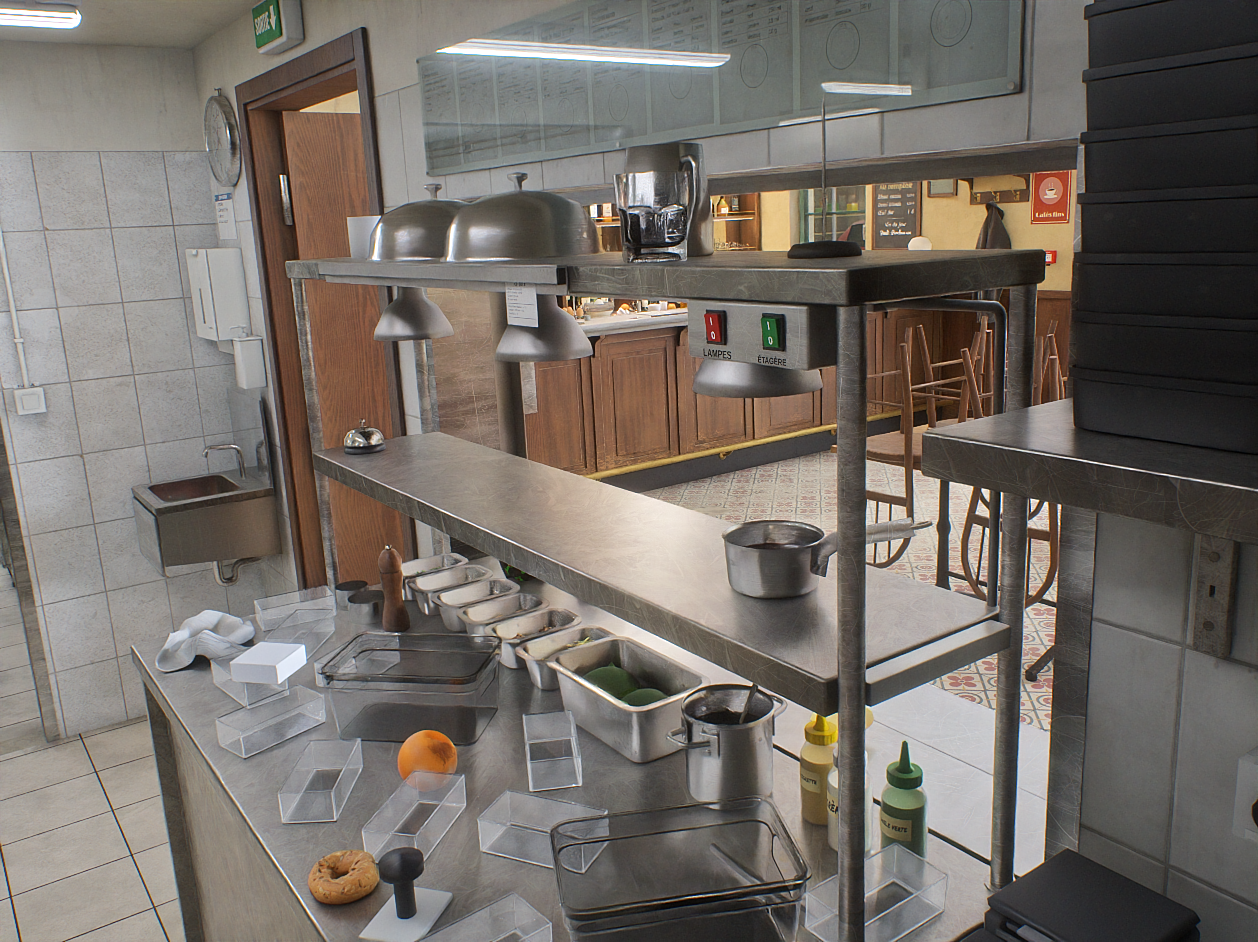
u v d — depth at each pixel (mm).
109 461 3657
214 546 3500
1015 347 1092
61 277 3484
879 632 1141
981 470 859
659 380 6625
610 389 6425
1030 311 1079
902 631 1141
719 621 1193
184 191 3659
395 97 2344
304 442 3468
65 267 3486
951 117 1175
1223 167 748
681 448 6797
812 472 6973
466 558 2362
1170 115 772
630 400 6519
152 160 3585
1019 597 1150
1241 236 746
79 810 3231
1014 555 1139
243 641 2070
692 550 1452
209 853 2003
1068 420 920
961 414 4053
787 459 7370
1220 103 743
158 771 2176
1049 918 992
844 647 1009
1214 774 1055
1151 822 1121
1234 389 765
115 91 3489
